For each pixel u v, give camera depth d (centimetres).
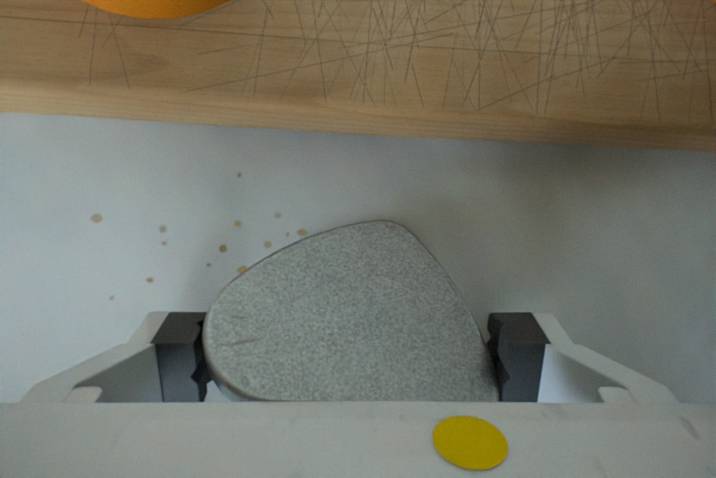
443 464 7.7
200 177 15.7
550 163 16.4
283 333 12.7
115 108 14.8
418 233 15.8
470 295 15.7
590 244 16.1
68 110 15.1
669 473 7.6
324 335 12.9
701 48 15.3
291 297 13.3
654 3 15.5
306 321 13.0
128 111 15.0
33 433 8.2
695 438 8.2
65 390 10.4
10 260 15.0
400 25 14.9
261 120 15.2
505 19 15.1
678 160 16.7
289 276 13.6
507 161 16.4
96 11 14.3
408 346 13.0
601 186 16.4
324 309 13.3
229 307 12.9
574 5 15.3
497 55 14.9
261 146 15.9
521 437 8.2
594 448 8.0
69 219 15.2
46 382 10.7
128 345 12.1
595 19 15.3
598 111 14.8
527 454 7.9
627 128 15.1
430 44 14.8
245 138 15.9
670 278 16.1
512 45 15.0
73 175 15.4
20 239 15.1
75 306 14.9
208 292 15.2
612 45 15.2
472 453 7.8
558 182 16.4
